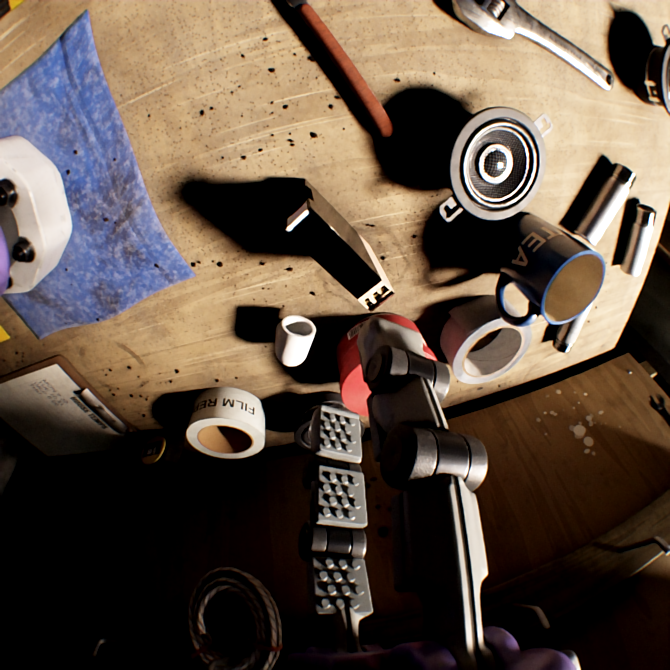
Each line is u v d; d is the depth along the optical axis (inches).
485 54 7.31
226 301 11.95
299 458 18.21
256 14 6.05
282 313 12.71
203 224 9.89
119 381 13.80
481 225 11.38
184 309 11.86
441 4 6.25
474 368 14.91
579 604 7.84
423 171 9.82
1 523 14.25
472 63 7.52
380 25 6.67
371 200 10.29
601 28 6.17
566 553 10.43
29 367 12.15
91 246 9.40
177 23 5.74
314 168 9.35
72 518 15.44
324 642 9.27
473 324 12.52
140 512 16.02
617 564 8.44
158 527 15.18
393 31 6.82
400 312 13.56
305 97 7.90
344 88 7.86
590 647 6.44
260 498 16.39
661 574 7.34
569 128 8.96
